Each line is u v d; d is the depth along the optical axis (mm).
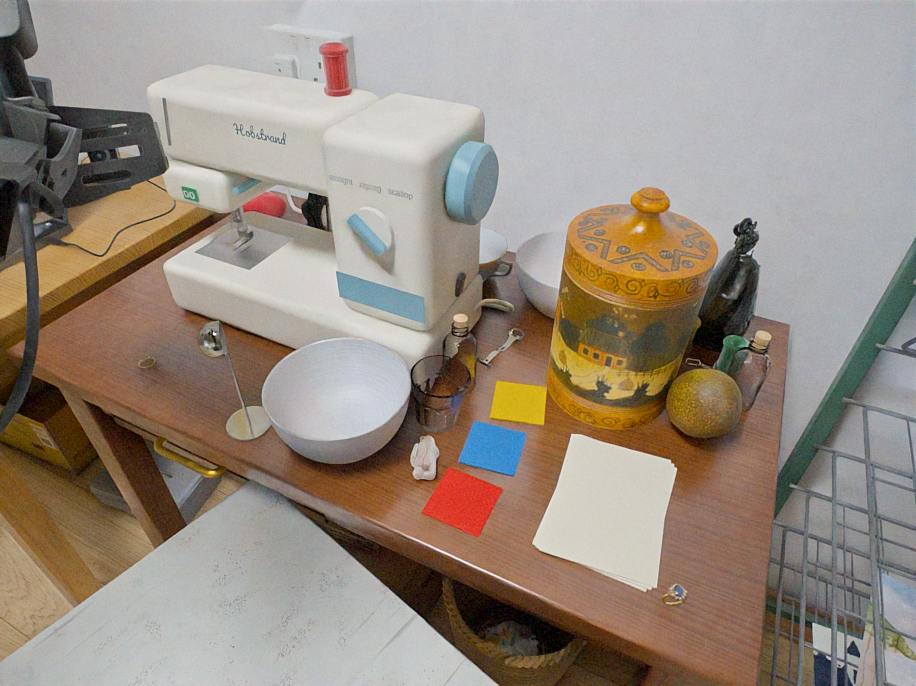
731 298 713
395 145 525
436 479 597
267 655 509
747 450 630
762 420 664
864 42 612
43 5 1115
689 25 674
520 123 833
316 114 580
